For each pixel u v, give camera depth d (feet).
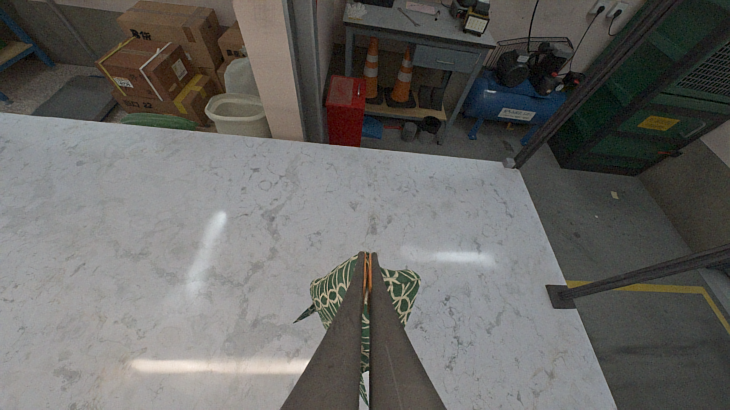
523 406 1.615
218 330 1.621
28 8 5.648
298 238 2.052
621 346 4.565
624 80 5.753
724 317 5.189
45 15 5.775
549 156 7.398
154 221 1.965
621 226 6.232
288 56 2.562
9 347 1.425
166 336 1.564
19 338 1.454
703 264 1.216
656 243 6.079
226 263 1.863
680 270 1.302
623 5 5.391
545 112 6.530
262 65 2.646
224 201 2.147
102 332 1.529
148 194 2.086
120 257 1.783
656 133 5.965
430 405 0.209
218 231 1.992
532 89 6.246
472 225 2.361
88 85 5.993
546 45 5.551
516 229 2.406
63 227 1.842
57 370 1.402
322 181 2.409
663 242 6.128
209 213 2.066
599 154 6.576
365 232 2.166
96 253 1.775
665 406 4.103
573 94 2.117
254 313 1.705
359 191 2.402
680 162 6.465
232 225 2.036
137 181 2.139
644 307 5.070
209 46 5.372
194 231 1.965
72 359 1.438
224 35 5.284
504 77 5.848
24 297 1.569
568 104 2.185
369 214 2.274
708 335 4.914
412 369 0.239
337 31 6.057
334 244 2.066
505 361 1.750
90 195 2.010
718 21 4.242
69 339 1.486
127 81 4.658
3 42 5.784
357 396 0.221
